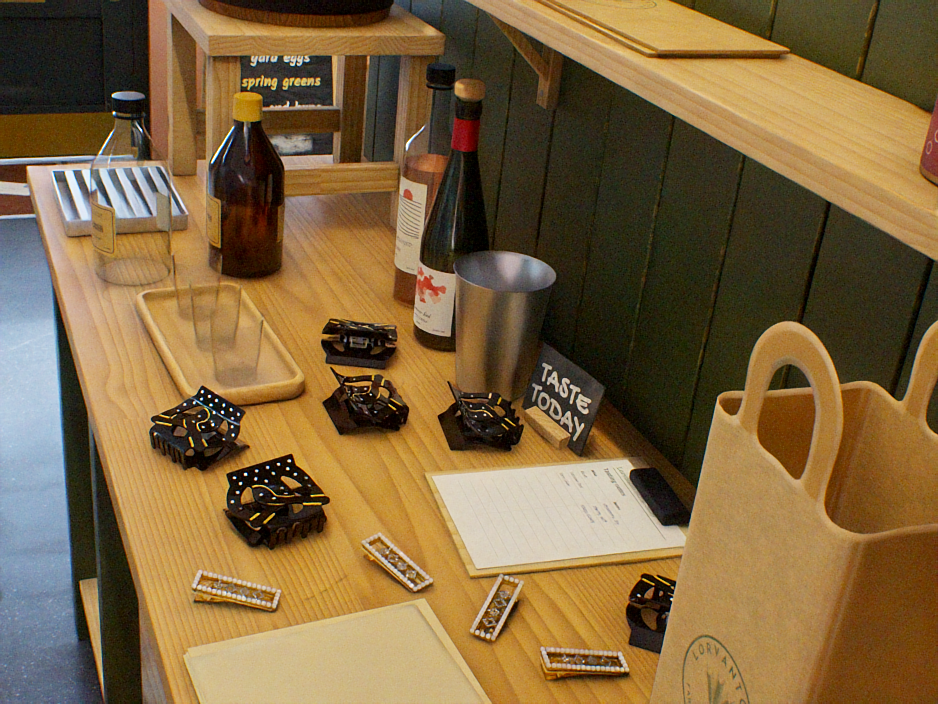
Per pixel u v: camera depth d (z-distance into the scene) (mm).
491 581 1036
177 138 1840
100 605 1672
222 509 1091
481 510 1122
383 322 1473
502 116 1538
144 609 985
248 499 1109
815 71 948
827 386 553
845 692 595
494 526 1101
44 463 2711
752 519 622
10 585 2325
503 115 1535
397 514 1112
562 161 1401
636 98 1240
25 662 2142
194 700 875
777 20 1021
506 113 1527
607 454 1245
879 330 945
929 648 600
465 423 1247
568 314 1425
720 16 1094
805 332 567
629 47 953
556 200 1425
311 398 1288
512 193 1533
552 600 1021
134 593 1657
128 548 1049
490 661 945
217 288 1473
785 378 1064
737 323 1117
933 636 596
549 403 1273
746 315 1103
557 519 1121
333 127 1944
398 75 1866
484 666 939
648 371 1271
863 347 963
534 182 1473
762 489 611
